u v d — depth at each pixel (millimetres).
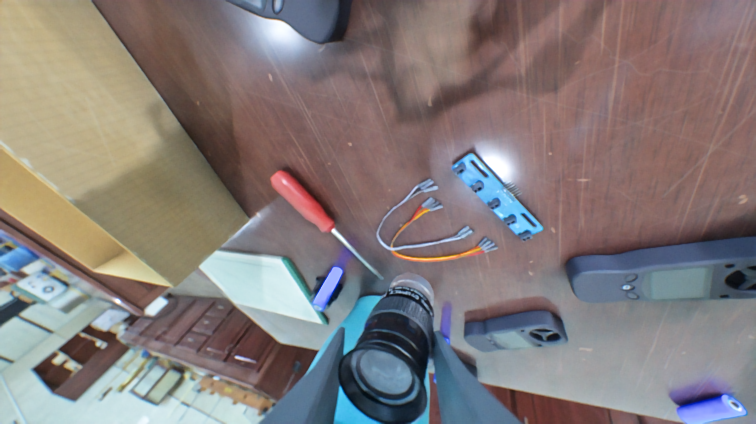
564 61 136
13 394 5204
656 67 126
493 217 215
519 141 169
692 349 242
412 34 149
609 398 350
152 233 239
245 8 151
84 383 4263
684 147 143
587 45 129
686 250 174
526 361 356
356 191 246
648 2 114
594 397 362
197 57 205
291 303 484
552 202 190
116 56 215
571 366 328
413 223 250
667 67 125
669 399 307
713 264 162
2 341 6488
